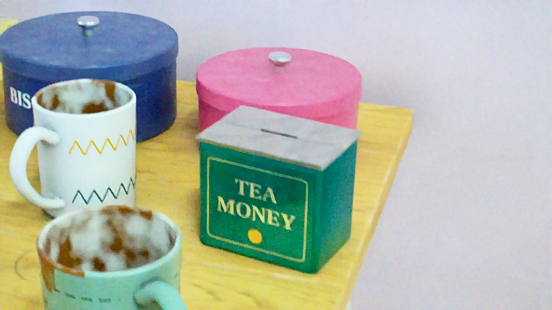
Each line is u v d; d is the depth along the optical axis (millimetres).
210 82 912
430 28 1050
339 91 899
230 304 721
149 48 958
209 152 760
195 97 1075
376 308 1199
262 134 765
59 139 785
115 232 687
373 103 1099
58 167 798
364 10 1062
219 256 781
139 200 861
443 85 1070
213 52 1126
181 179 899
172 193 874
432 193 1122
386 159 947
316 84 911
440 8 1039
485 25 1034
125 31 998
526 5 1015
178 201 861
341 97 892
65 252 674
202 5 1108
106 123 785
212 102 901
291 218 747
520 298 1143
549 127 1058
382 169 927
